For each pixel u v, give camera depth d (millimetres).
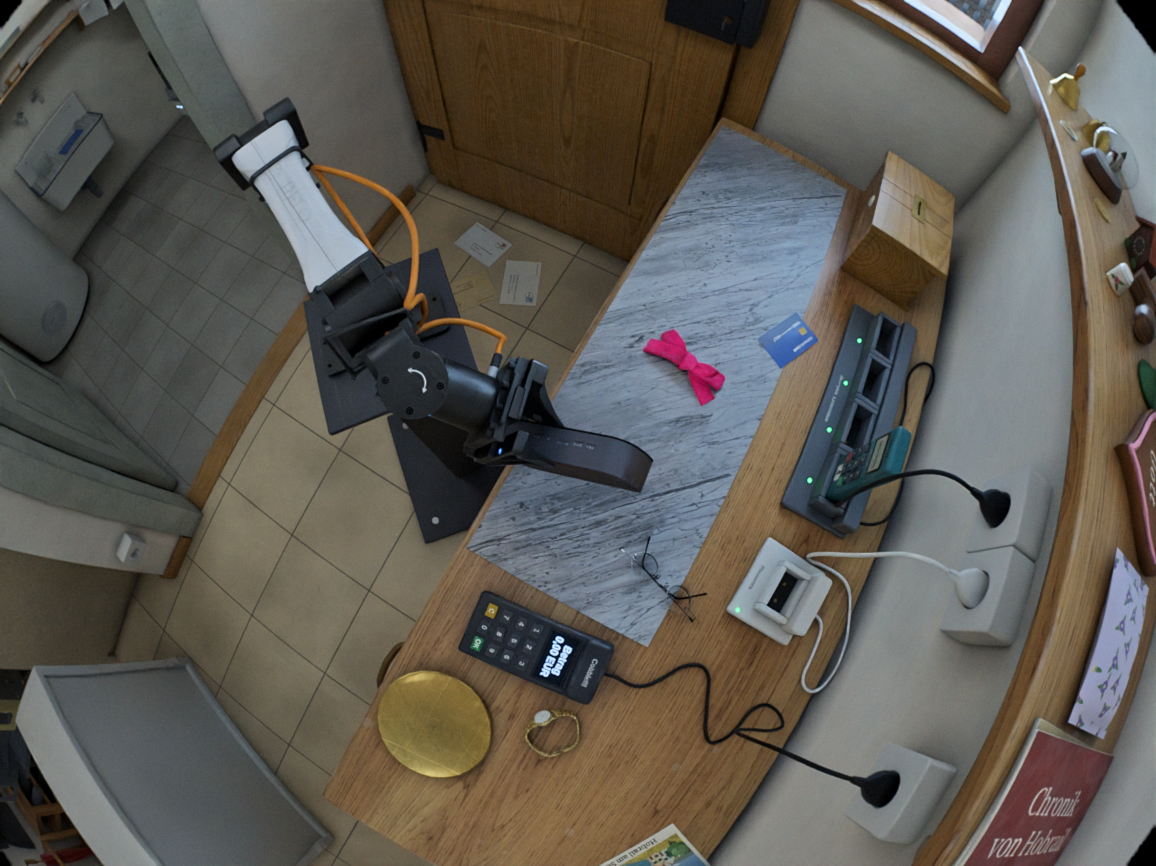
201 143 1948
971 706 346
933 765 312
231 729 1315
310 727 1359
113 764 721
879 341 749
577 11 882
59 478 840
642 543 686
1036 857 117
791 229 809
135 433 1578
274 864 940
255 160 404
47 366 1655
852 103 808
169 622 1416
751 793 600
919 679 454
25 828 559
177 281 1737
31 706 618
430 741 614
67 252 1743
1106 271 218
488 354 1650
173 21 543
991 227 685
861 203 814
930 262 652
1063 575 172
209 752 1133
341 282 470
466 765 603
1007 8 382
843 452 669
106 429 1413
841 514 650
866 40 652
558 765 615
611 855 578
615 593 670
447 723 621
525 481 704
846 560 681
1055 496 361
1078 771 131
